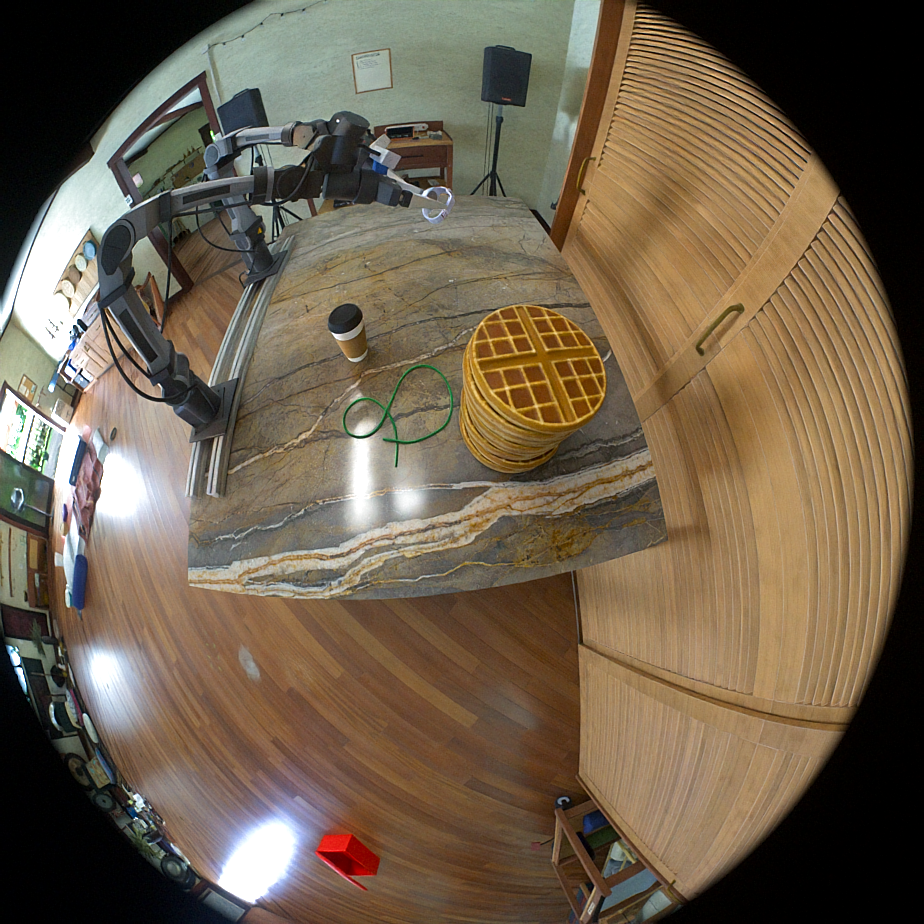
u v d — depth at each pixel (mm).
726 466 380
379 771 841
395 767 855
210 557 391
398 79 780
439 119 1184
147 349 233
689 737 298
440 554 409
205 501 424
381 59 568
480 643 1072
